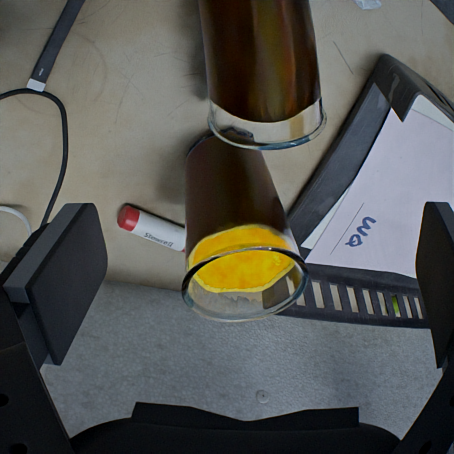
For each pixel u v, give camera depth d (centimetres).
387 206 38.8
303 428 5.2
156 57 29.8
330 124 33.2
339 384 46.3
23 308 8.7
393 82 26.0
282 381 45.1
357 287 46.2
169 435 5.4
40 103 32.5
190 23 27.8
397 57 27.8
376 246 43.0
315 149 35.1
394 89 25.9
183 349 45.0
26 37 28.4
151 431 5.5
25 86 31.4
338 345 50.2
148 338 44.8
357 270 46.3
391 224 40.6
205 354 45.2
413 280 48.0
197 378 43.1
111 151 35.8
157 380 41.9
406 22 25.0
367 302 51.8
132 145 35.4
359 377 47.6
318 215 40.1
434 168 34.9
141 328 45.4
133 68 30.4
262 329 49.1
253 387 43.8
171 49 29.3
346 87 30.6
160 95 32.0
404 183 36.5
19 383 5.7
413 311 46.4
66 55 29.6
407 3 23.3
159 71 30.6
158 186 38.5
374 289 46.8
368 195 37.8
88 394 39.2
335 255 44.0
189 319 47.6
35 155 36.1
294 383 45.2
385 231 41.3
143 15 27.4
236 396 42.7
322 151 35.3
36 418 5.2
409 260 44.8
